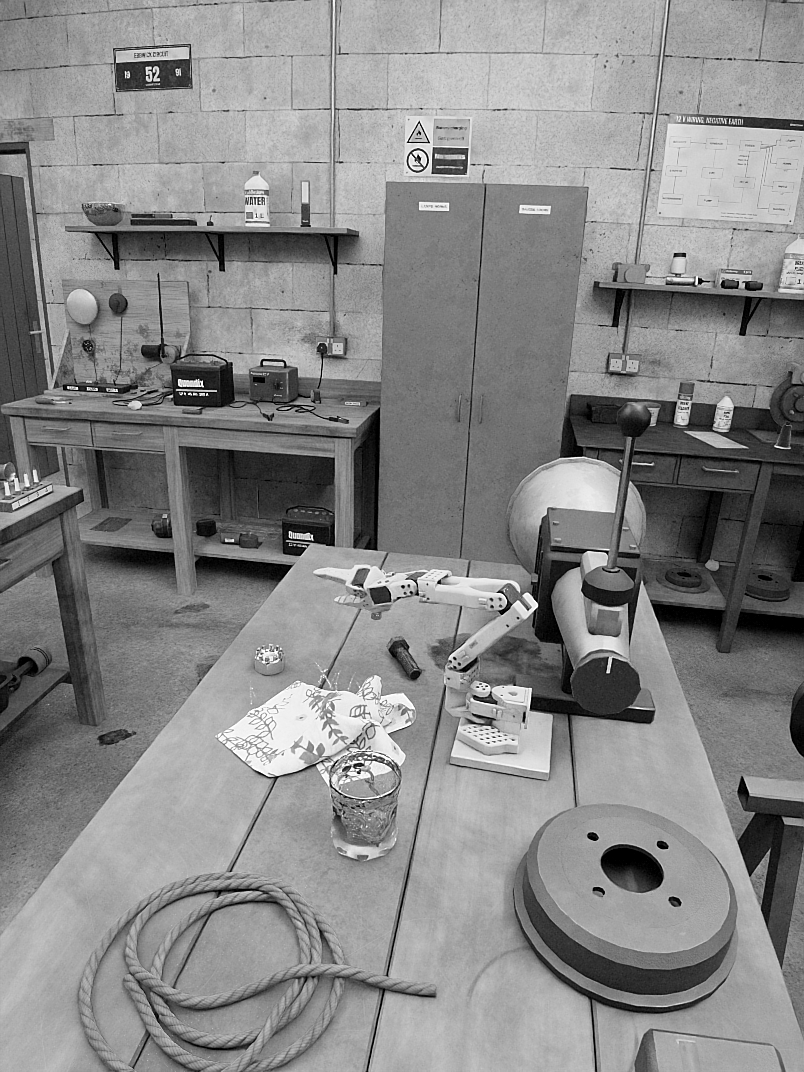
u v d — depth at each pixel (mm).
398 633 1297
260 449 2984
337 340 3366
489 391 2926
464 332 2857
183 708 1051
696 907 662
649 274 3069
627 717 1054
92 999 615
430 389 2965
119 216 3228
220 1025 600
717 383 3183
